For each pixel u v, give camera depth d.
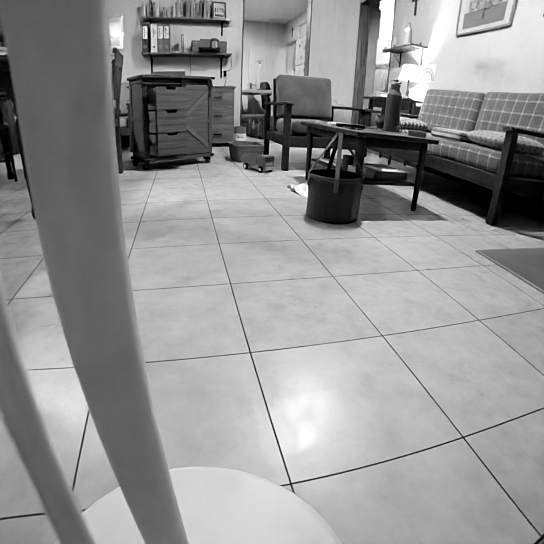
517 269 1.255
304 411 0.634
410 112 3.409
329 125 2.030
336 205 1.583
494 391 0.675
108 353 0.134
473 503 0.456
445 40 2.849
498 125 2.211
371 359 0.775
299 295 1.023
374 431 0.593
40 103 0.089
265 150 3.417
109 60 0.100
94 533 0.380
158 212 1.698
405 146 1.760
